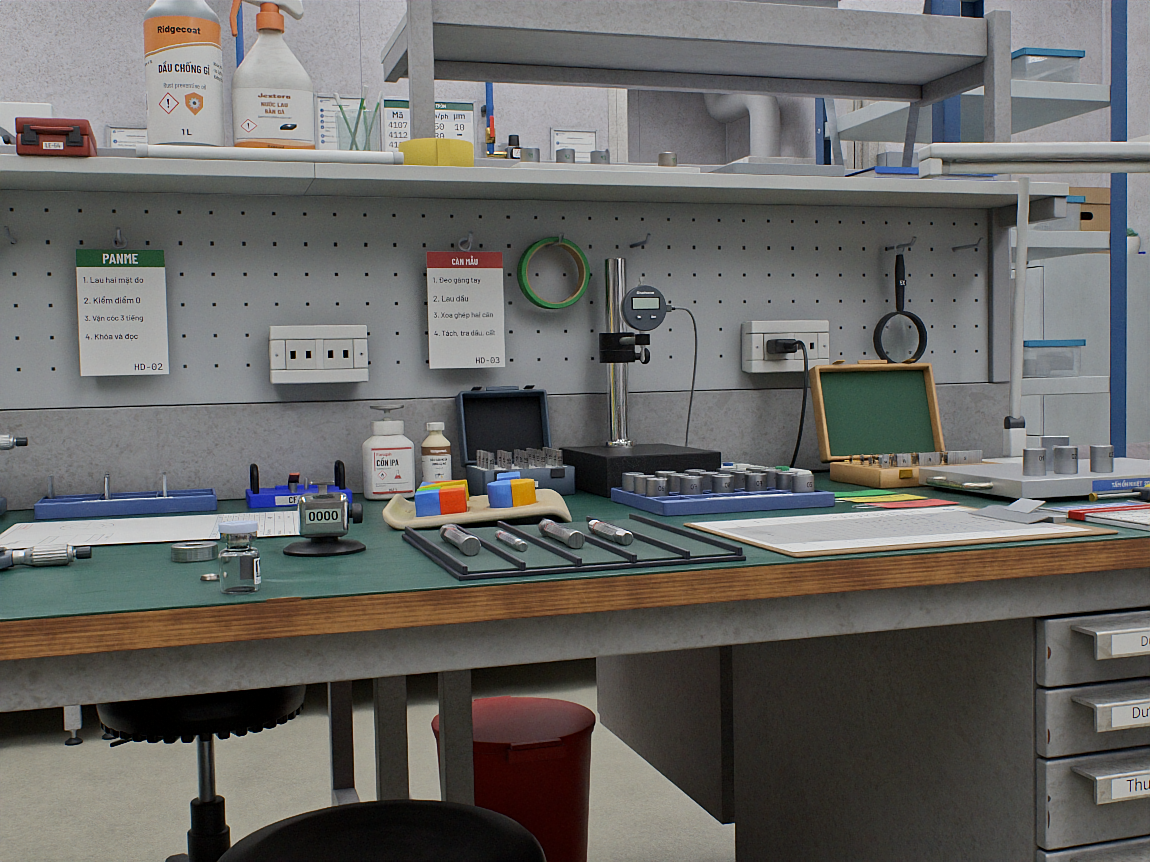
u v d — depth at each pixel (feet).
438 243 5.432
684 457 5.052
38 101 12.638
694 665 6.522
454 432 5.462
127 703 6.299
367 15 13.556
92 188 4.944
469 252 5.371
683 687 6.679
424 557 3.502
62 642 2.779
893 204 5.991
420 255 5.411
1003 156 5.240
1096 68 16.320
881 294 6.077
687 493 4.577
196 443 5.148
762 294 5.892
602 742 10.571
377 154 4.884
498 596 3.067
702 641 3.304
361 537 3.950
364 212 5.333
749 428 5.874
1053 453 4.793
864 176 5.633
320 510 3.607
